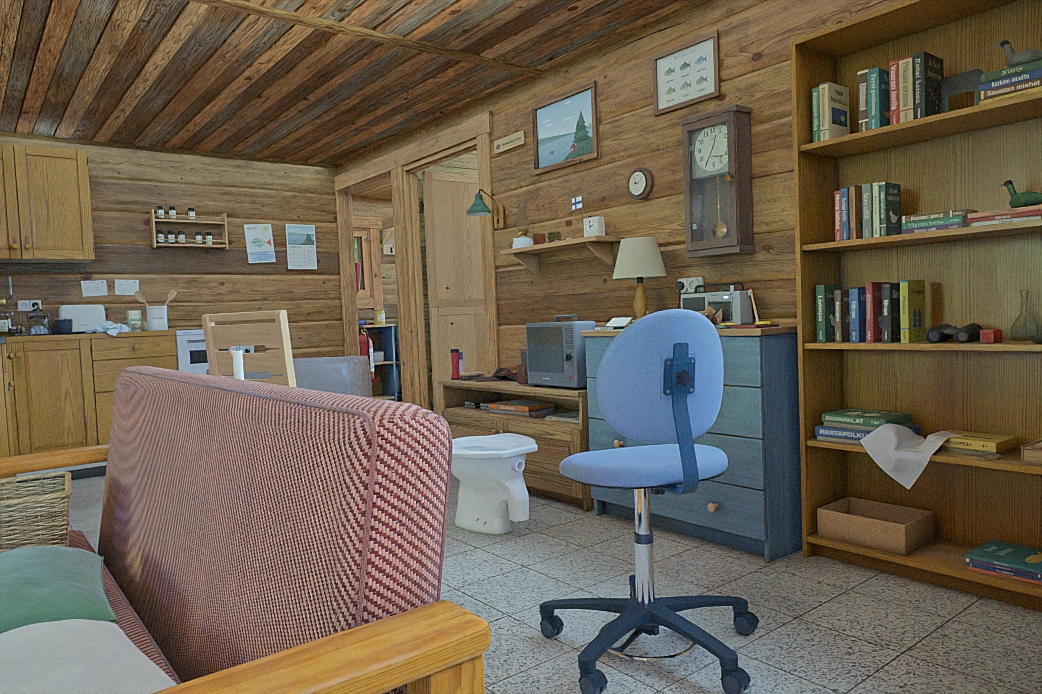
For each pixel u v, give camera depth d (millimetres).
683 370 1708
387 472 731
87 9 3019
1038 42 2190
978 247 2353
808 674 1789
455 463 3046
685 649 1880
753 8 2960
